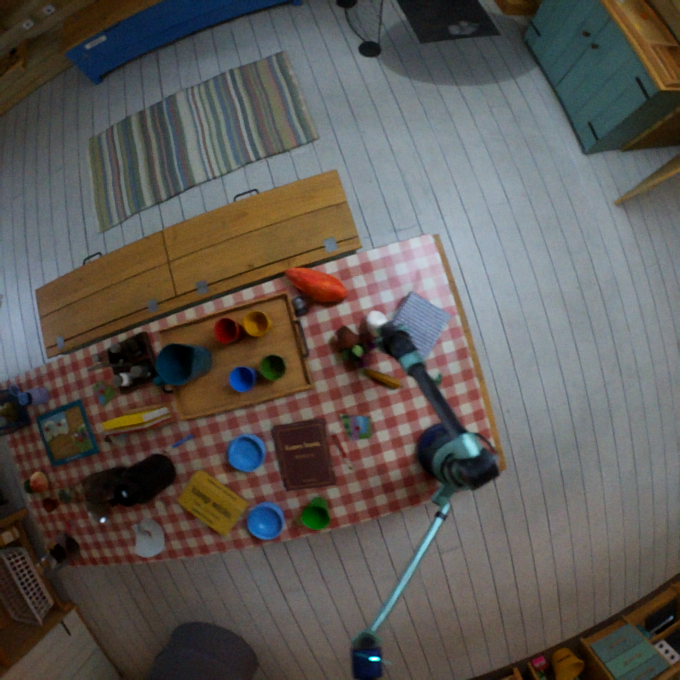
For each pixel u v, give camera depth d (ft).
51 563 3.199
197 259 4.838
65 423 3.789
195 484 3.570
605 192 6.301
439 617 6.162
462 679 6.116
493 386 6.248
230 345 3.806
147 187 6.331
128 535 3.790
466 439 2.061
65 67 6.374
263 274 4.826
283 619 6.181
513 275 6.282
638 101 4.303
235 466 3.621
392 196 6.321
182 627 6.081
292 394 3.812
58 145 6.407
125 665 6.157
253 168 6.351
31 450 3.818
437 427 3.652
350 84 6.372
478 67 6.369
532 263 6.284
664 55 3.644
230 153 6.328
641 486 6.180
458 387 3.802
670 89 3.696
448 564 6.186
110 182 6.350
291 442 3.730
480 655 6.128
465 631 6.148
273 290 3.833
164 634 6.180
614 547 6.156
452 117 6.347
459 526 6.201
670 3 3.203
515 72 6.362
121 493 2.871
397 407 3.802
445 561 6.188
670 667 3.839
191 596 6.200
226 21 6.432
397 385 3.705
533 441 6.223
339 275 3.832
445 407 2.241
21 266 6.356
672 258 6.266
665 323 6.243
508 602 6.156
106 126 6.401
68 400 3.826
